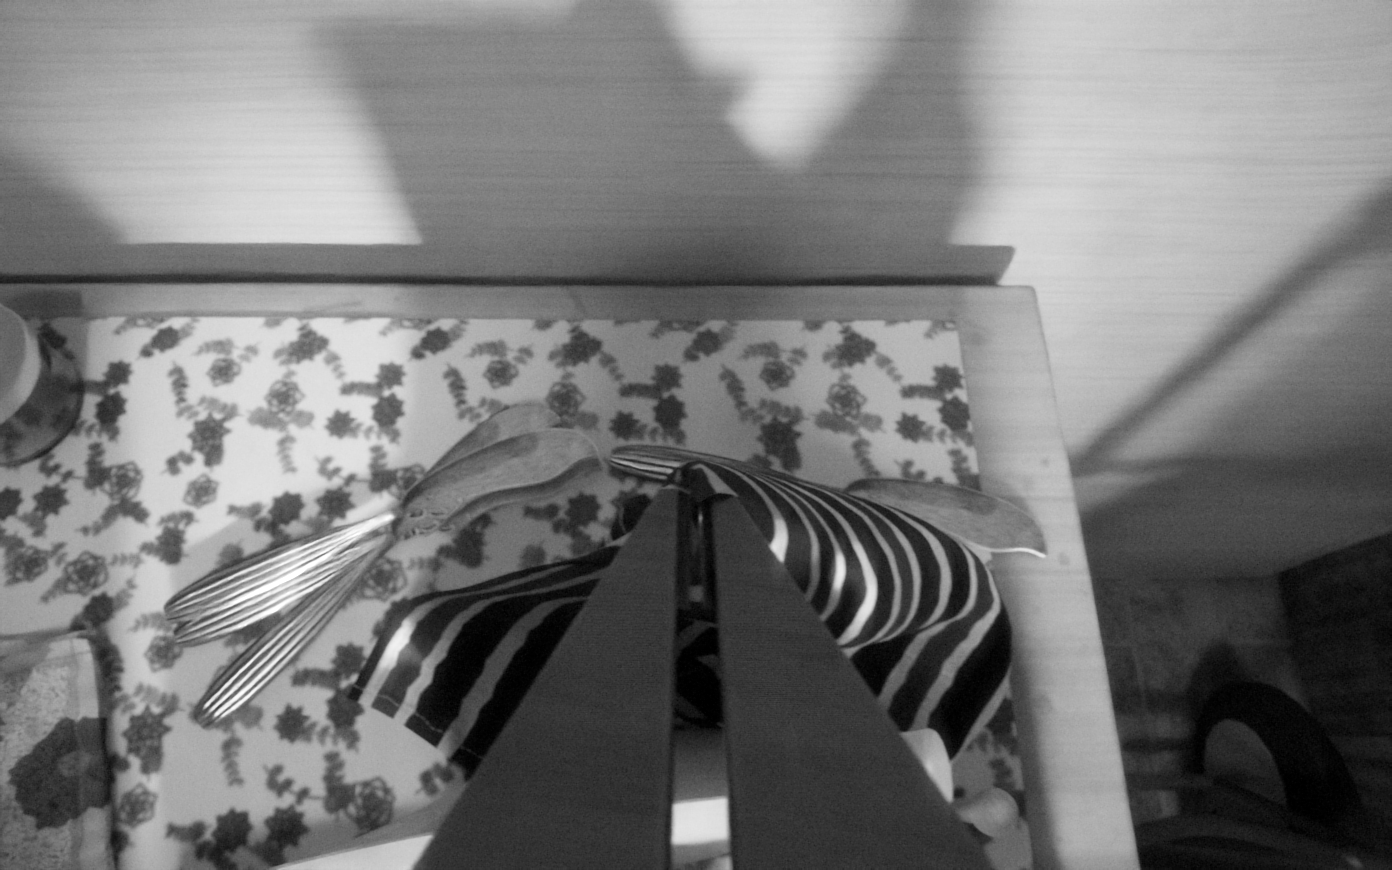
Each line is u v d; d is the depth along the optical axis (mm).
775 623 112
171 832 328
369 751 340
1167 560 1010
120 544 374
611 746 88
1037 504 379
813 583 211
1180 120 364
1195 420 646
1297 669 1039
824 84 350
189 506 380
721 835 206
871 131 374
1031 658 353
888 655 343
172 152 390
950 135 375
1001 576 366
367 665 337
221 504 381
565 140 380
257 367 407
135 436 394
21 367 357
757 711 93
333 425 395
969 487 380
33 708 331
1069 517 376
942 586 295
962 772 334
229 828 328
